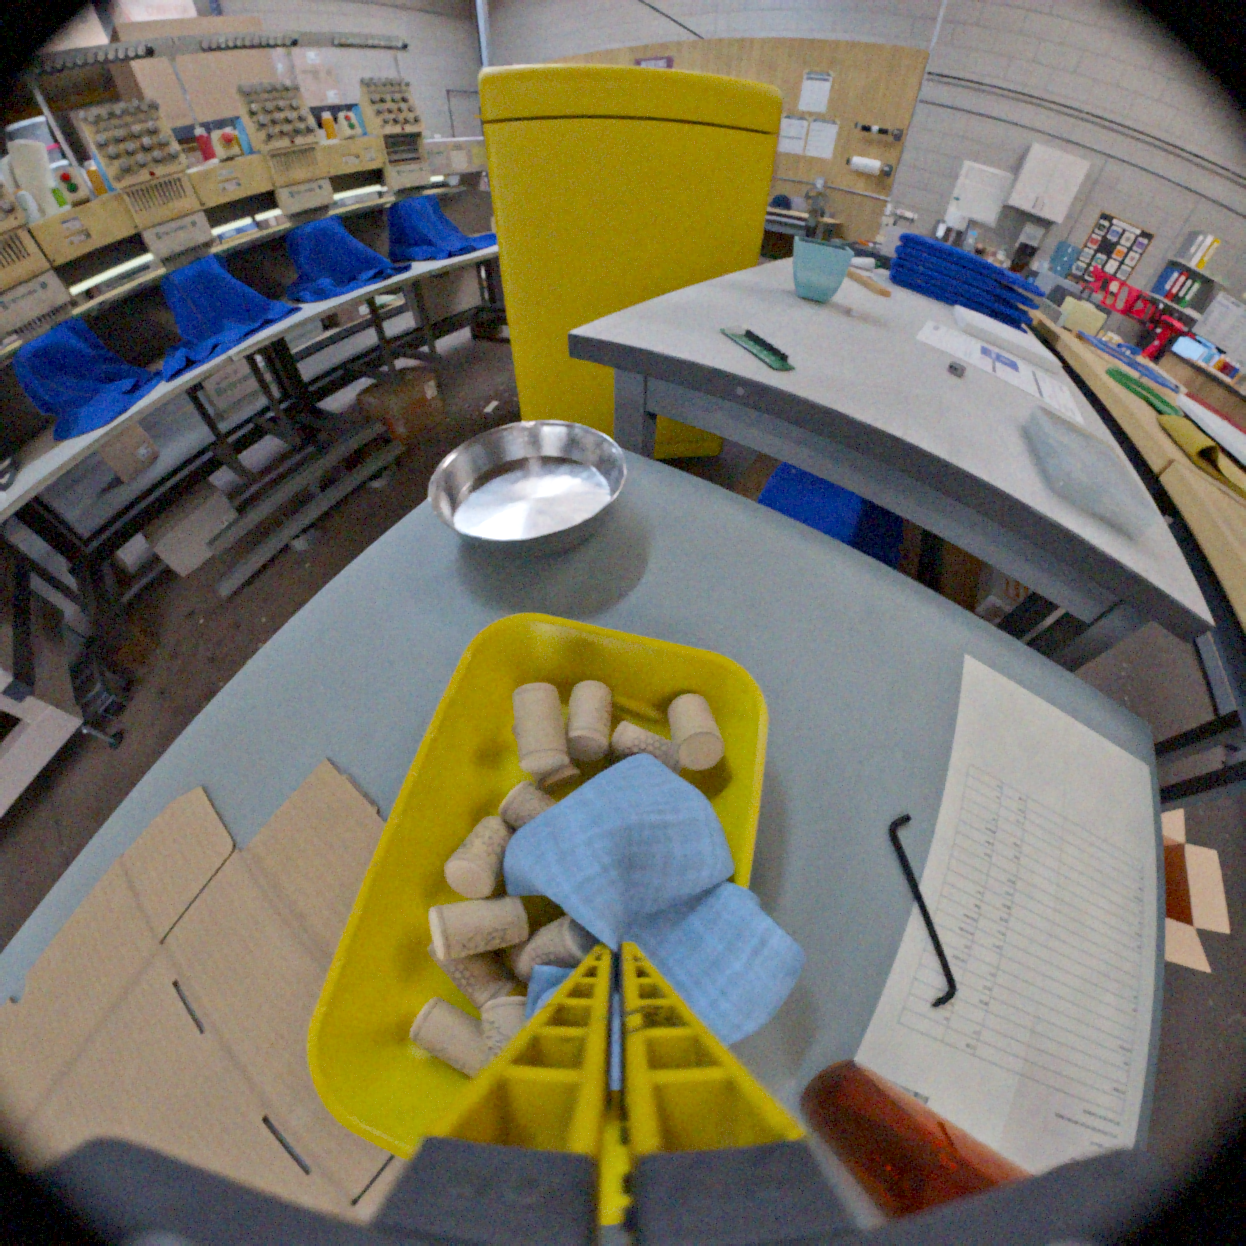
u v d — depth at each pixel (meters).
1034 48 1.363
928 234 3.125
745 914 0.137
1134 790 0.188
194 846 0.174
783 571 0.301
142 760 0.891
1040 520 0.245
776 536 0.322
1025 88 1.635
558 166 0.768
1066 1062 0.108
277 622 1.202
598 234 0.935
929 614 0.280
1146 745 0.207
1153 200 1.596
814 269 0.479
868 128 1.731
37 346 0.529
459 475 0.326
